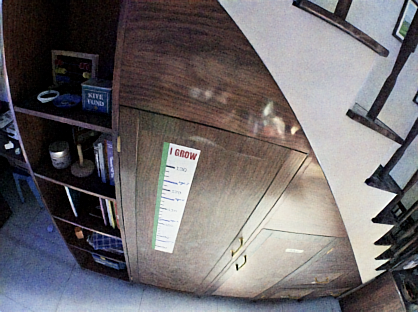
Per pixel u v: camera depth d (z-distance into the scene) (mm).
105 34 598
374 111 453
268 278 1062
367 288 1244
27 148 575
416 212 2081
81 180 690
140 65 399
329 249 840
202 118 471
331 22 307
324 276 1086
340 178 562
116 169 583
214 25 345
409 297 856
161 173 586
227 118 468
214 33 355
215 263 936
